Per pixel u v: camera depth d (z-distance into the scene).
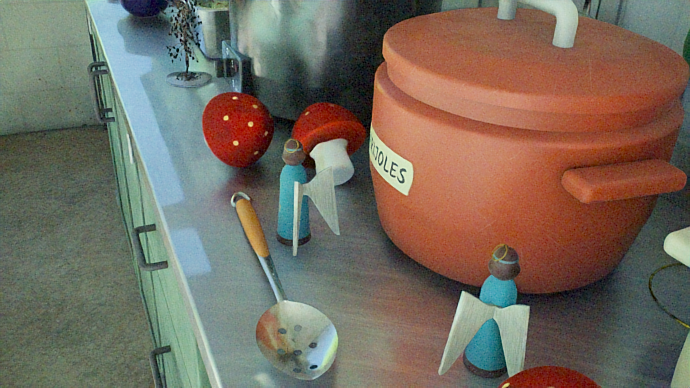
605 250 0.582
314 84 0.884
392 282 0.631
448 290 0.623
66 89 3.005
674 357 0.554
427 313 0.591
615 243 0.583
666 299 0.625
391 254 0.673
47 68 2.929
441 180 0.561
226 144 0.791
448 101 0.542
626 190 0.499
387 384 0.512
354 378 0.516
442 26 0.618
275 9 0.852
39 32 2.847
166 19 1.480
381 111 0.611
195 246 0.672
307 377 0.500
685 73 0.558
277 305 0.566
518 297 0.618
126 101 1.023
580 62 0.532
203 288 0.610
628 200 0.556
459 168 0.546
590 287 0.637
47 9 2.817
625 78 0.521
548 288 0.598
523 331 0.468
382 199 0.649
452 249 0.591
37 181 2.615
